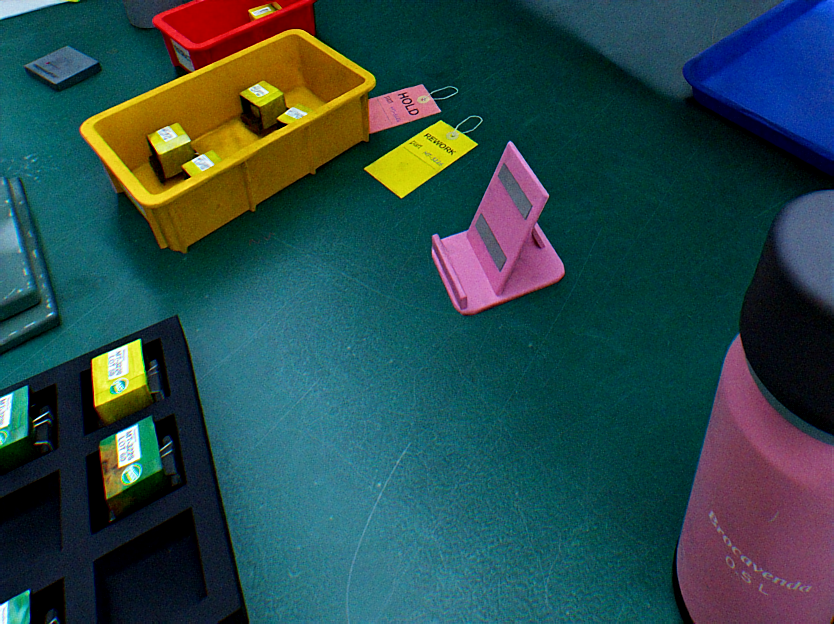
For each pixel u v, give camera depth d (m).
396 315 0.471
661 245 0.523
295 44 0.674
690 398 0.421
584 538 0.357
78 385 0.400
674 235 0.531
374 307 0.477
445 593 0.337
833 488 0.230
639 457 0.391
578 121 0.651
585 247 0.521
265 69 0.660
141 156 0.593
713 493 0.278
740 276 0.498
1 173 0.592
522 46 0.764
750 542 0.263
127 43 0.771
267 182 0.557
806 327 0.212
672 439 0.400
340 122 0.593
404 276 0.499
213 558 0.327
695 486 0.303
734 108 0.622
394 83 0.704
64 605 0.327
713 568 0.289
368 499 0.373
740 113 0.630
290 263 0.509
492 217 0.500
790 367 0.221
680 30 0.793
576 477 0.382
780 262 0.220
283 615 0.330
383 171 0.592
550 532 0.360
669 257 0.513
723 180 0.583
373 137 0.632
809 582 0.259
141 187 0.491
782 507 0.244
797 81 0.701
